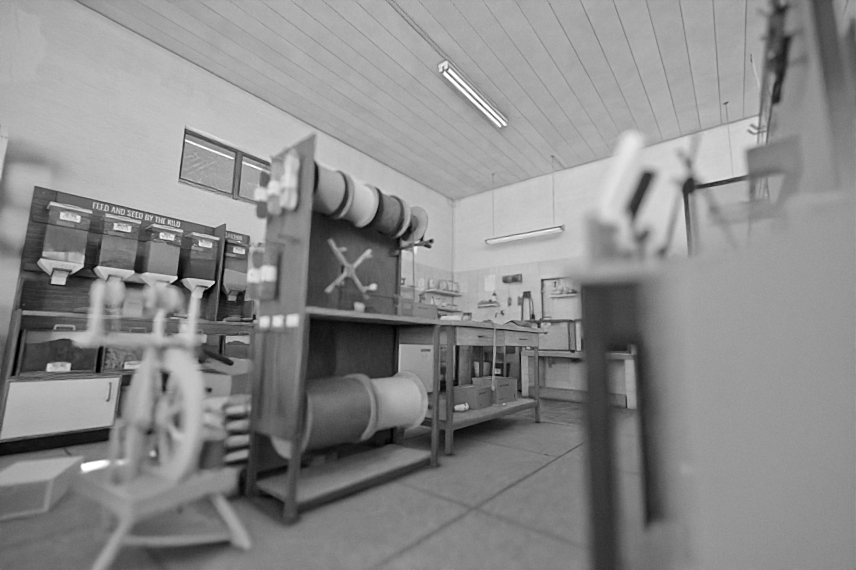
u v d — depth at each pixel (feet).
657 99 13.397
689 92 13.007
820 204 0.392
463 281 21.881
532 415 12.270
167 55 11.555
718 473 0.630
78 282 9.508
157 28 10.784
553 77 12.392
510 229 20.365
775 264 0.467
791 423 0.444
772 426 0.481
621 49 11.185
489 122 14.957
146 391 3.913
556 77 12.389
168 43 11.318
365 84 12.903
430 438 9.083
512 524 4.824
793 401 0.440
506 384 10.830
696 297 0.700
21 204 8.929
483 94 13.235
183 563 3.861
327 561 3.936
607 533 2.213
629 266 2.239
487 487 6.049
